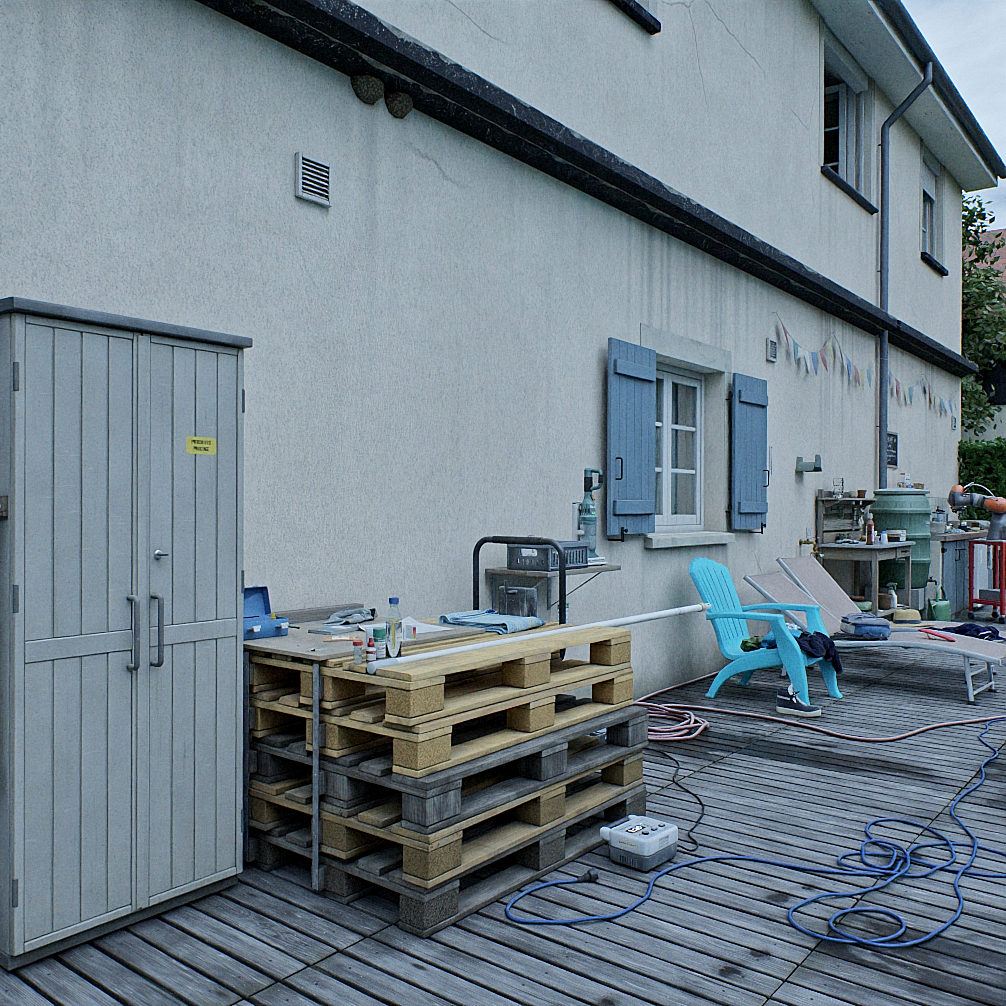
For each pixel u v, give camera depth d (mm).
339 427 3686
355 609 3480
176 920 2588
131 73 2976
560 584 3907
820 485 8096
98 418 2426
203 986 2236
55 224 2785
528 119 4312
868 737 4675
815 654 5242
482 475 4400
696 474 6543
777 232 7280
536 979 2279
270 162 3411
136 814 2514
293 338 3501
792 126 7517
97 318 2395
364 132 3782
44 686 2319
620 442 5245
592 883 2855
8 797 2278
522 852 2932
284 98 3460
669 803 3625
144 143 3013
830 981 2274
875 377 9131
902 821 3417
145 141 3016
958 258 12234
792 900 2739
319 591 3610
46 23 2760
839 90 9265
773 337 7229
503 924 2575
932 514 11111
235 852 2774
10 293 2684
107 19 2911
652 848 2935
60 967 2326
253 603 3210
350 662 2689
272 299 3422
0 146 2659
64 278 2808
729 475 6587
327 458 3637
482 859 2648
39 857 2312
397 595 3951
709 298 6326
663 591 5833
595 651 3369
